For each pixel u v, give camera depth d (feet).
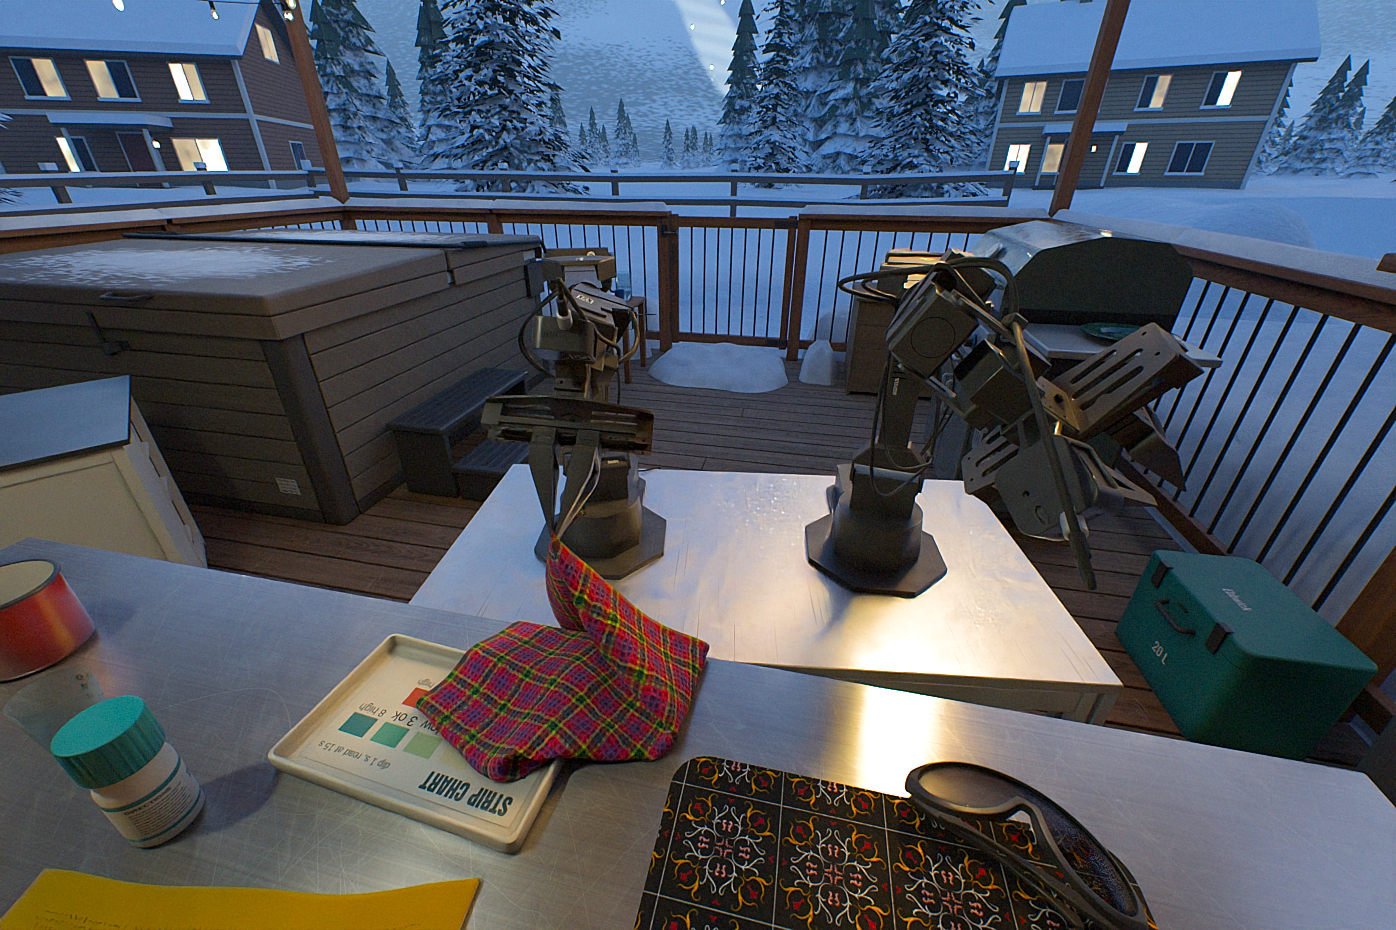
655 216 13.500
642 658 1.523
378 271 7.562
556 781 1.441
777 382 12.496
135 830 1.254
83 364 7.254
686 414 11.132
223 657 1.805
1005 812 1.230
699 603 2.496
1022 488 1.030
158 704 1.646
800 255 13.097
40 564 1.831
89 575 2.168
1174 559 5.266
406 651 1.812
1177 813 1.372
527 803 1.378
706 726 1.585
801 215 12.636
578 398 1.556
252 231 12.029
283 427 6.975
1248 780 1.447
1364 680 4.147
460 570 2.699
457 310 9.493
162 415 7.364
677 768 1.473
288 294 6.302
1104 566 6.872
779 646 2.271
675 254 13.806
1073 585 6.555
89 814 1.365
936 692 2.200
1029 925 1.159
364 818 1.358
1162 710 5.036
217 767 1.473
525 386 9.915
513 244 10.625
